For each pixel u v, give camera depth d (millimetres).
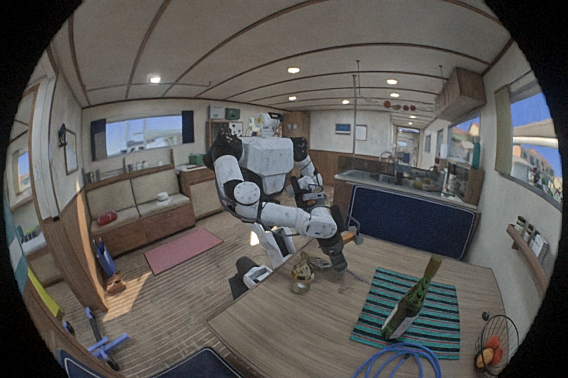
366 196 1330
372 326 398
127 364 410
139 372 407
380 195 1259
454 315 309
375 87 1896
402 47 770
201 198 2562
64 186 617
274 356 337
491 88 393
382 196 1250
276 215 520
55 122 347
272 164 752
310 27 800
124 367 369
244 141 718
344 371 273
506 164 391
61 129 444
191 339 839
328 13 612
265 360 323
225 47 1046
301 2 531
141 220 1712
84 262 718
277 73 1783
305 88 2413
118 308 839
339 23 702
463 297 362
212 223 2583
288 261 753
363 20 607
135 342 626
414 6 292
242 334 402
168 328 869
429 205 1017
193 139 2699
